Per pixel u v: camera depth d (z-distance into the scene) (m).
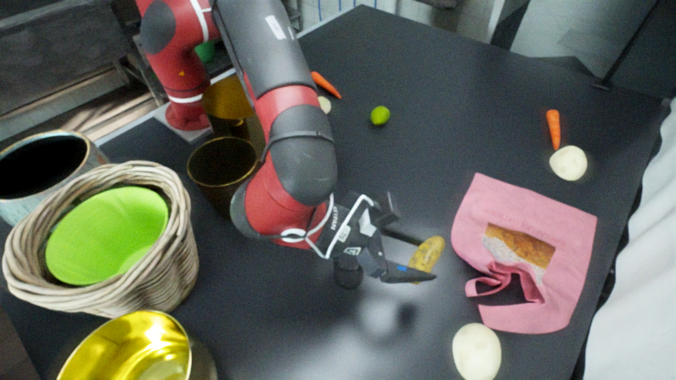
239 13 0.394
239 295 0.716
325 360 0.631
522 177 0.913
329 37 1.453
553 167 0.927
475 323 0.648
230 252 0.783
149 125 1.091
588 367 0.605
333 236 0.489
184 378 0.614
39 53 1.723
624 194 0.868
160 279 0.580
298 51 0.403
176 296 0.665
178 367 0.624
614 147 0.980
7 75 1.674
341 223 0.496
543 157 0.960
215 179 0.871
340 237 0.494
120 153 1.009
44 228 0.600
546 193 0.876
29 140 0.761
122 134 1.065
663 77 2.694
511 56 1.320
